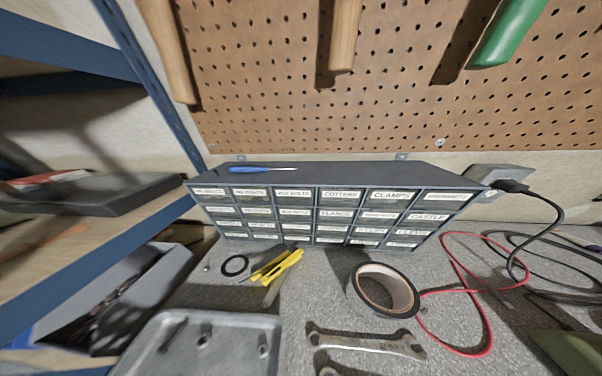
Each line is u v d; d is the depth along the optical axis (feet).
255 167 0.961
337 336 0.734
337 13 0.513
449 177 0.797
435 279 0.981
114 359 0.904
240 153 1.158
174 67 0.671
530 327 0.748
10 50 0.468
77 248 0.676
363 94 0.812
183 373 0.646
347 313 0.830
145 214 0.912
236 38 0.710
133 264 1.330
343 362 0.665
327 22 0.645
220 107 0.936
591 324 0.749
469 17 0.598
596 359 0.552
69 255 0.640
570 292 0.882
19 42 0.482
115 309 0.884
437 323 0.776
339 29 0.532
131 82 0.904
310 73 0.773
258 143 1.082
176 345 0.729
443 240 1.278
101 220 0.871
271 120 0.959
